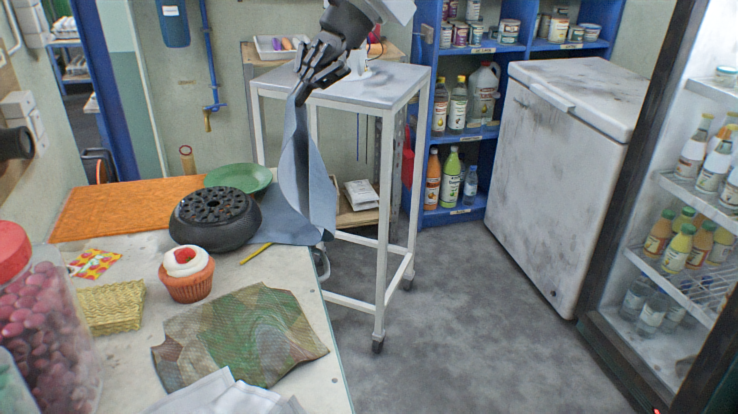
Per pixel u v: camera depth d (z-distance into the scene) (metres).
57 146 0.916
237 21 1.956
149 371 0.583
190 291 0.662
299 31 2.042
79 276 0.720
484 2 2.200
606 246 1.609
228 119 2.150
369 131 2.374
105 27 1.752
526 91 1.950
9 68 0.730
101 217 0.846
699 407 1.368
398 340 1.831
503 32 2.050
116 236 0.808
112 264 0.747
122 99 1.892
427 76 1.568
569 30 2.153
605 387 1.681
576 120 1.681
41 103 0.866
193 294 0.671
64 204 0.885
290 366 0.575
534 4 1.984
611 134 1.524
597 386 1.683
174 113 2.072
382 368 1.719
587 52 2.326
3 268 0.418
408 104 2.336
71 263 0.744
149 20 1.867
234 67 2.044
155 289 0.703
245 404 0.540
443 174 2.371
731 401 1.409
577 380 1.702
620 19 2.127
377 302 1.654
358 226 2.459
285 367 0.575
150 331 0.636
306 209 0.793
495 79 2.249
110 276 0.724
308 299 0.695
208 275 0.668
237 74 2.062
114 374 0.578
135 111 1.928
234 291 0.701
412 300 2.016
